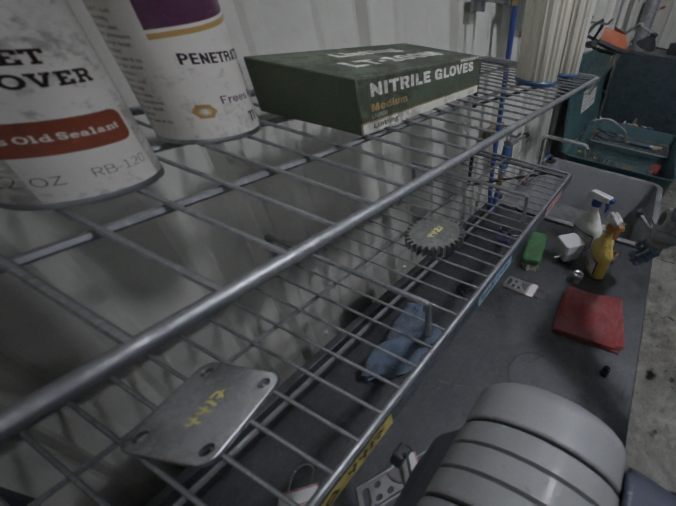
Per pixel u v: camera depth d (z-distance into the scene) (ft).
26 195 0.574
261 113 1.499
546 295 3.139
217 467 1.024
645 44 6.475
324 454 1.898
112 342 1.304
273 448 1.896
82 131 0.579
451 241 1.969
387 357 2.283
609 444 0.602
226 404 1.142
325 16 1.586
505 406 0.632
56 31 0.526
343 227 0.656
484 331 2.721
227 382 1.202
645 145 7.445
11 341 1.068
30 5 0.493
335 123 1.055
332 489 1.012
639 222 5.525
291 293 1.960
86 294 1.180
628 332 2.876
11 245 0.989
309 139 1.765
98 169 0.613
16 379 1.070
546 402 0.625
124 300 1.297
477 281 3.194
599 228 3.620
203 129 0.862
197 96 0.820
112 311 1.267
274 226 1.763
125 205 1.197
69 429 1.239
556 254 3.679
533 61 1.906
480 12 2.758
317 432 1.986
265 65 1.016
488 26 2.947
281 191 1.729
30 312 1.083
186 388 1.170
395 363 2.287
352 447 1.099
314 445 1.929
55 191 0.587
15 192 0.567
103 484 1.473
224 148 1.362
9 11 0.476
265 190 1.649
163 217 1.301
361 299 2.732
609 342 2.693
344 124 1.045
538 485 0.515
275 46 1.450
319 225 2.035
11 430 0.333
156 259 0.529
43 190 0.579
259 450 1.880
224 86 0.854
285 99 1.066
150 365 1.456
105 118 0.604
